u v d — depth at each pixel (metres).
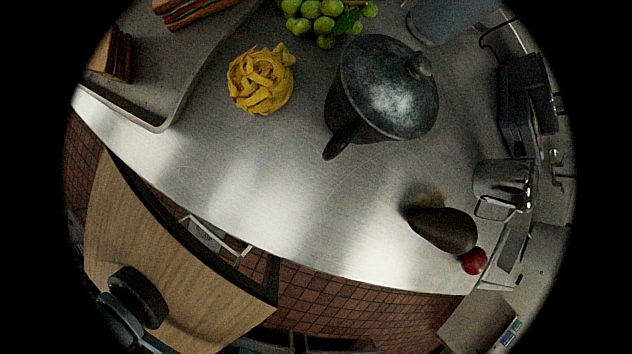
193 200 0.142
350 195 0.172
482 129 0.213
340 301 1.227
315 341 1.251
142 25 0.089
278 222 0.161
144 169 0.125
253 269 1.059
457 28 0.111
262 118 0.148
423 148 0.185
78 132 0.537
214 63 0.130
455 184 0.204
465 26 0.102
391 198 0.182
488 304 1.125
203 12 0.104
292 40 0.143
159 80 0.116
